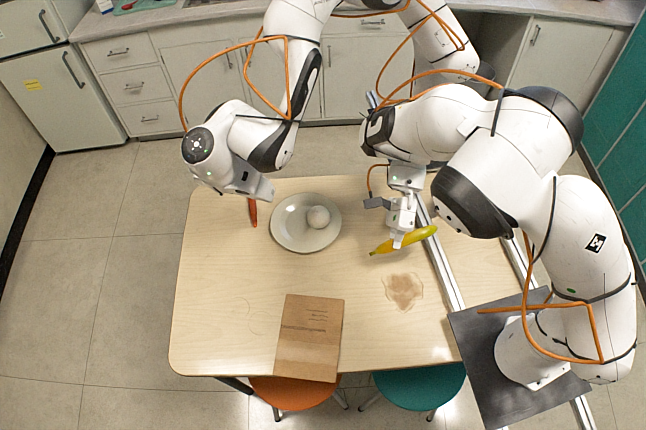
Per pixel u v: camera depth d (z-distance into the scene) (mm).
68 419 1403
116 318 1671
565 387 770
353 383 1516
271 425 1427
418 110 505
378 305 939
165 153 2228
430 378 1103
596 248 372
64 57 1589
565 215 371
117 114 2012
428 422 1418
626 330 449
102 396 1470
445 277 941
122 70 1764
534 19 1627
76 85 1787
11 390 1452
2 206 1784
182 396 1486
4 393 1441
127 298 1727
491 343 839
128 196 2060
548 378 776
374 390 1498
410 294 952
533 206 402
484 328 860
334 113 2152
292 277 984
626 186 1737
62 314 1675
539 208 397
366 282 973
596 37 1688
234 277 986
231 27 1637
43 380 1492
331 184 1142
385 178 1150
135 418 1426
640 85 1542
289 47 650
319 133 2274
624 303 438
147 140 2281
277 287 970
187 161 679
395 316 922
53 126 2008
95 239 1910
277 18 635
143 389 1496
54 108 1894
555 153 396
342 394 1493
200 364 863
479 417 1415
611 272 399
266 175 2110
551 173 398
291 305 939
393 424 1420
